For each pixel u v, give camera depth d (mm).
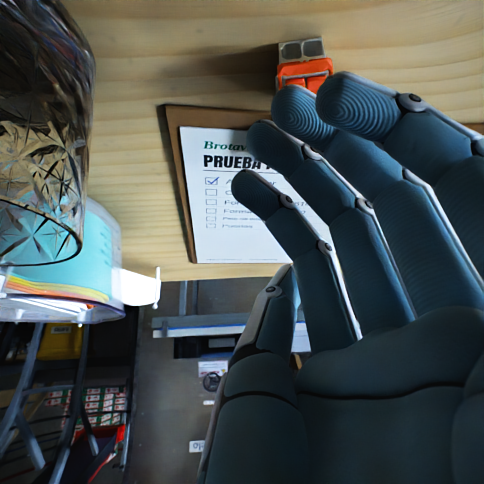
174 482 2165
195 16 136
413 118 69
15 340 5581
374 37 150
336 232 107
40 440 17056
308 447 68
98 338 5263
